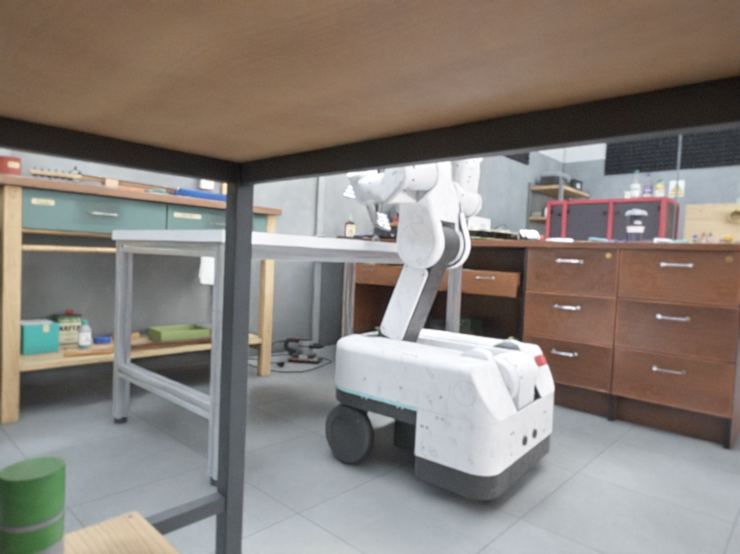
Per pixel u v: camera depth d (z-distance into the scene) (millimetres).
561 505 1329
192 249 1440
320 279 3399
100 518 1168
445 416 1295
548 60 405
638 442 1837
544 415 1520
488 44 380
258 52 415
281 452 1601
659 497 1401
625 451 1741
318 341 3456
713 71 413
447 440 1290
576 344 2150
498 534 1174
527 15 333
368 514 1239
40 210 1788
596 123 496
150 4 341
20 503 544
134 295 2506
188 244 1436
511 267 2988
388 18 346
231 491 962
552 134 527
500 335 3038
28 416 1830
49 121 682
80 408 1944
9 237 1725
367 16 345
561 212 4182
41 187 1761
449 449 1286
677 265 1860
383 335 1682
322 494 1332
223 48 410
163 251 1540
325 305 3484
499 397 1300
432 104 534
